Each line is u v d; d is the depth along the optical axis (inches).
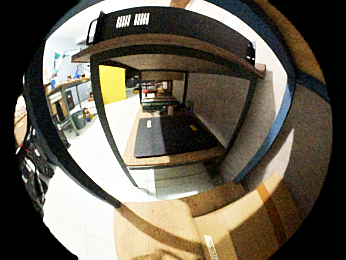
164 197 20.02
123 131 43.60
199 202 12.95
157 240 6.64
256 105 13.27
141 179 23.91
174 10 4.06
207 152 20.38
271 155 9.99
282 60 2.39
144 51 6.88
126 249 3.81
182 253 4.57
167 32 6.06
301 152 3.64
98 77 6.87
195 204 12.65
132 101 90.24
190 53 7.82
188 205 12.53
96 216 10.35
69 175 3.74
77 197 11.78
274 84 7.97
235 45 7.29
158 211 11.31
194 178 25.52
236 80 17.23
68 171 3.55
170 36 5.63
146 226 8.62
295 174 3.87
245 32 8.00
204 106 34.80
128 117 57.39
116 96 86.83
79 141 32.06
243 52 7.89
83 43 54.16
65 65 41.78
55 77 17.19
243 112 14.24
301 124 3.93
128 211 10.28
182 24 5.53
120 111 66.08
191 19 5.08
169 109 35.75
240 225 3.25
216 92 26.21
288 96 4.82
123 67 16.61
